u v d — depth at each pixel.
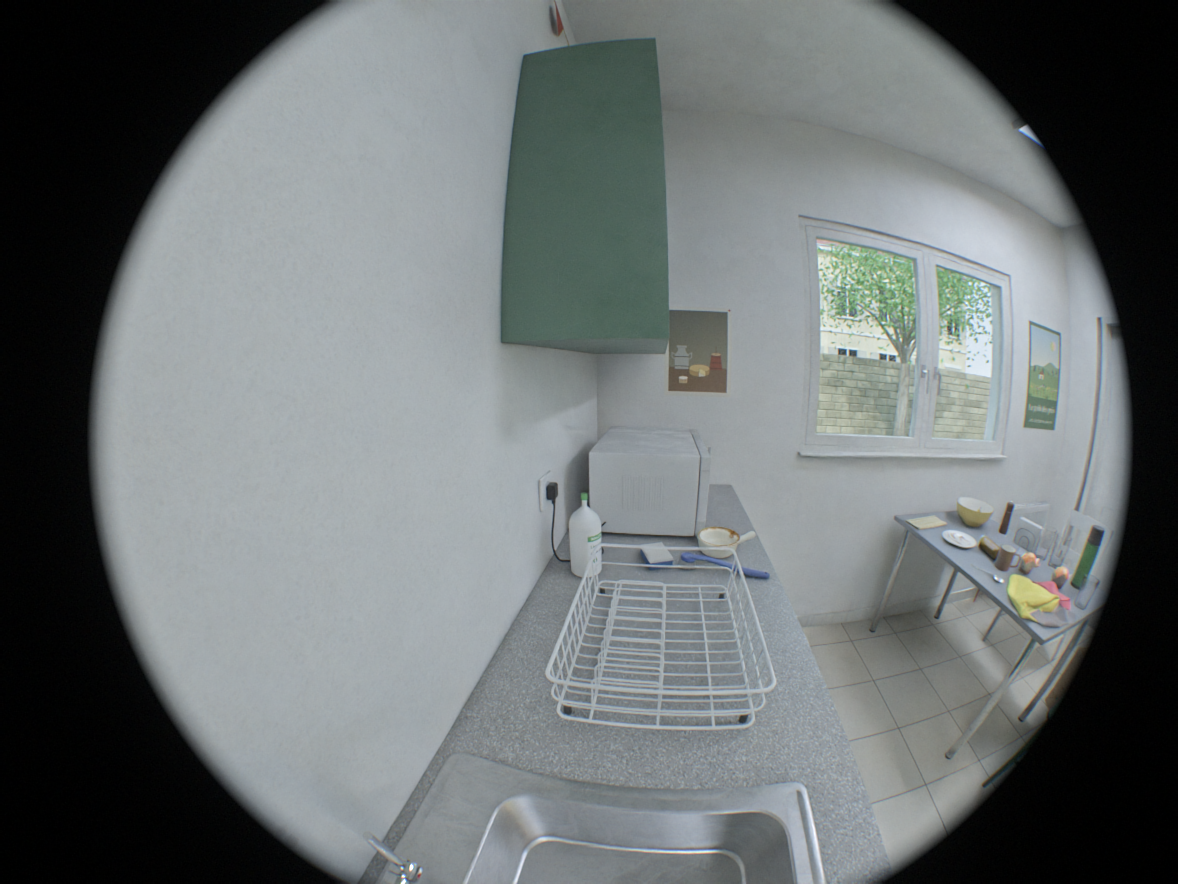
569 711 0.457
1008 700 0.678
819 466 1.545
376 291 0.306
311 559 0.232
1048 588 0.553
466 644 0.494
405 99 0.251
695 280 1.465
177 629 0.091
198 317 0.120
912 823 0.429
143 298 0.075
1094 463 0.864
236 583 0.151
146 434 0.090
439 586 0.439
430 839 0.208
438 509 0.450
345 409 0.283
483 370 0.572
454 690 0.436
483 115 0.423
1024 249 1.016
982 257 1.129
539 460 0.876
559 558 0.945
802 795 0.267
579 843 0.316
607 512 1.093
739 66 0.887
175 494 0.111
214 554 0.137
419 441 0.408
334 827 0.139
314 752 0.168
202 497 0.133
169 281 0.091
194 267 0.107
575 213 0.558
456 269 0.455
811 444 1.562
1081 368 0.959
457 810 0.261
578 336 0.604
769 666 0.410
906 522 1.372
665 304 0.573
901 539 1.434
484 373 0.576
